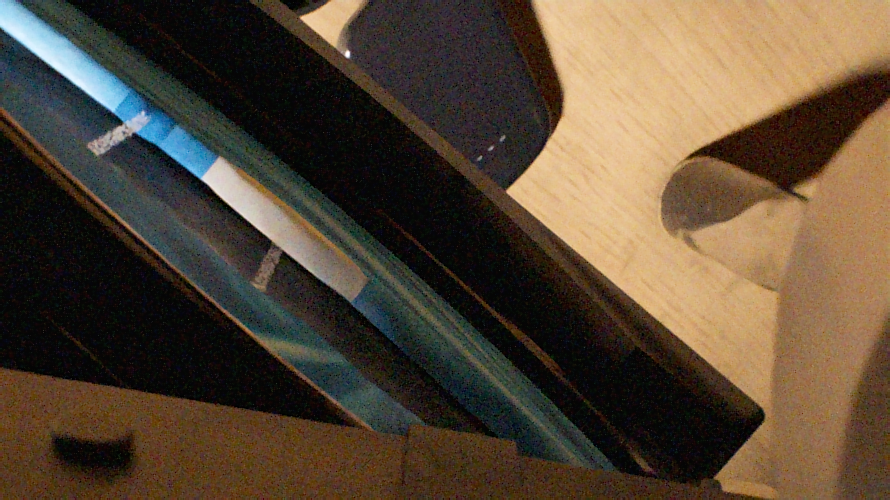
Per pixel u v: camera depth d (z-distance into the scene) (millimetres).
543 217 823
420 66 745
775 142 877
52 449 150
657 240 860
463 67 757
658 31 822
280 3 358
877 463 59
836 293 65
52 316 184
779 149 879
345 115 348
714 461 350
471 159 777
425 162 349
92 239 182
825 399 63
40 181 184
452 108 761
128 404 160
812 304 68
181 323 182
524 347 343
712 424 337
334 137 357
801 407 68
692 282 879
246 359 182
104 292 183
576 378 340
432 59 747
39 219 183
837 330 64
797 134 882
